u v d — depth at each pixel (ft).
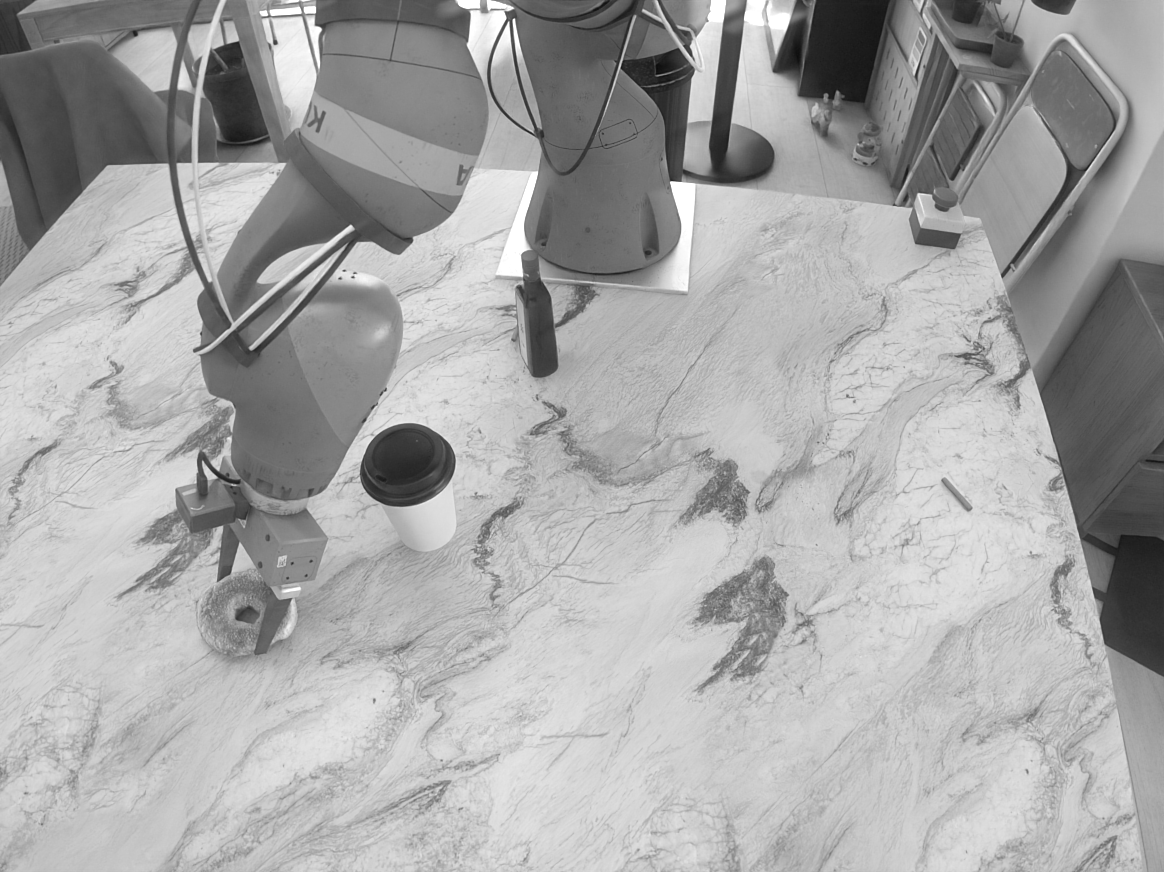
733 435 2.974
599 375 3.169
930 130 7.471
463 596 2.548
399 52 1.587
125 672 2.344
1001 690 2.316
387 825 2.083
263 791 2.129
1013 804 2.086
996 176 5.630
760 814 2.106
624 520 2.735
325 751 2.214
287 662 2.390
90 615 2.469
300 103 9.705
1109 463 4.612
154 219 3.944
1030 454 2.914
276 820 2.077
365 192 1.685
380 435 2.415
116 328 3.390
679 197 3.920
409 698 2.326
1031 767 2.154
